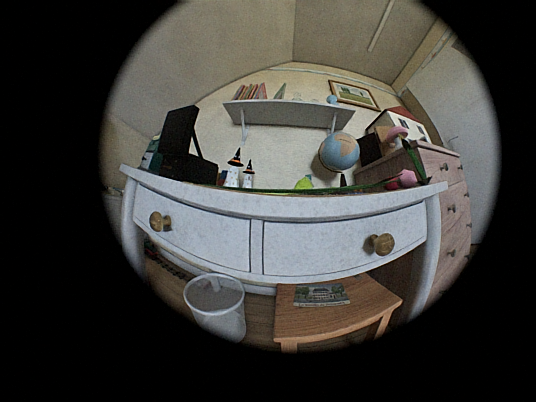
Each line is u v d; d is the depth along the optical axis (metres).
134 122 0.325
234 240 0.103
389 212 0.133
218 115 0.752
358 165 0.682
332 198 0.101
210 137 0.666
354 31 0.743
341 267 0.098
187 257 0.076
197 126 0.696
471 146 0.277
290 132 0.734
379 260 0.101
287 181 0.603
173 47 0.270
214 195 0.090
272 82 0.976
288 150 0.679
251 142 0.678
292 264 0.098
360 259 0.102
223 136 0.678
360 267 0.098
